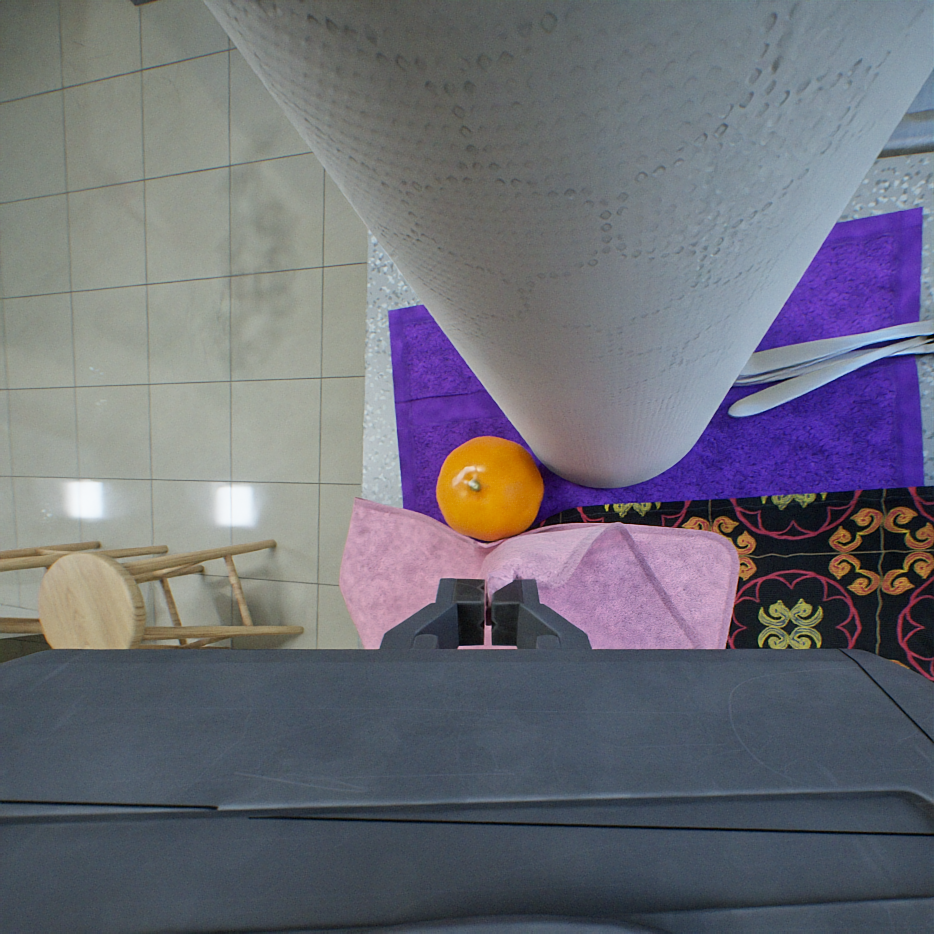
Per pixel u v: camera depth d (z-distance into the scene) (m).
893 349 0.205
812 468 0.225
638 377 0.104
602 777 0.068
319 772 0.066
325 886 0.055
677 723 0.078
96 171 1.389
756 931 0.052
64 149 1.408
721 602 0.237
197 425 1.390
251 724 0.073
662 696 0.084
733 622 0.238
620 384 0.107
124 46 1.326
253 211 1.280
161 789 0.063
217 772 0.065
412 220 0.063
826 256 0.215
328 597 1.340
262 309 1.302
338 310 1.249
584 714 0.079
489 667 0.088
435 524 0.252
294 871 0.057
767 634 0.235
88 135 1.383
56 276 1.461
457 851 0.060
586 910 0.055
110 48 1.337
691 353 0.098
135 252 1.383
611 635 0.245
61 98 1.393
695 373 0.112
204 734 0.071
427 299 0.095
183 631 1.059
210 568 1.428
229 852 0.058
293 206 1.251
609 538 0.235
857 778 0.071
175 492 1.432
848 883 0.059
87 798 0.061
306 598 1.358
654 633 0.239
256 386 1.330
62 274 1.455
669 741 0.075
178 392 1.395
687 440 0.193
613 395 0.113
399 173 0.054
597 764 0.070
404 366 0.268
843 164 0.060
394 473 0.280
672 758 0.072
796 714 0.082
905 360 0.211
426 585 0.273
